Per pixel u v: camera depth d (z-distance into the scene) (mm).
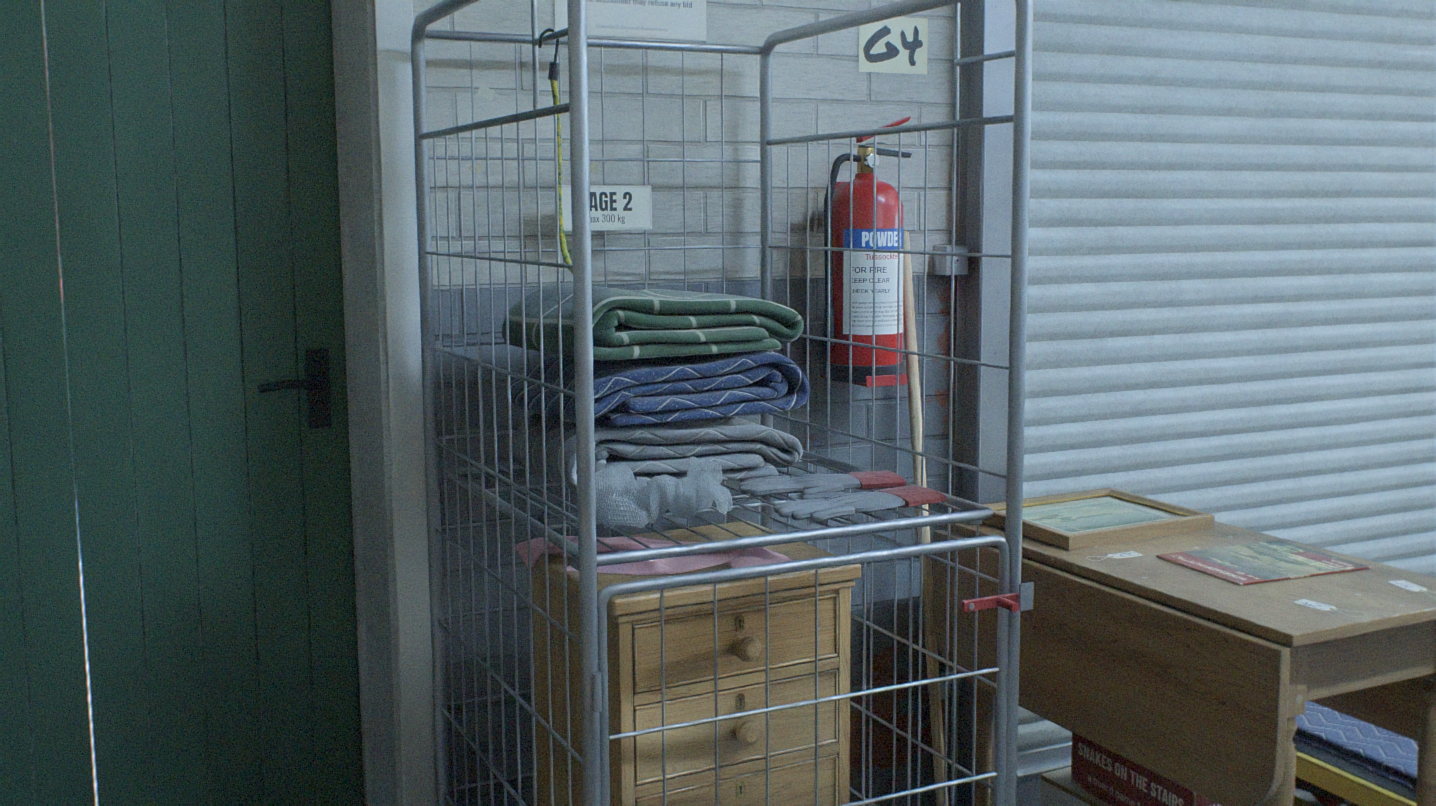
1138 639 2270
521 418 2590
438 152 2469
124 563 2569
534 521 2003
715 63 2673
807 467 2603
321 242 2652
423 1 2428
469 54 2472
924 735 3062
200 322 2577
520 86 2518
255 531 2661
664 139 2646
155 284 2537
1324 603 2173
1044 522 2681
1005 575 2049
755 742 2206
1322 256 3326
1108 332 3080
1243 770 2087
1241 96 3163
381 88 2401
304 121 2614
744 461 2294
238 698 2683
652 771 2165
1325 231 3320
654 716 2156
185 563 2614
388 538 2510
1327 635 2048
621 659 2116
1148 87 3058
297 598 2709
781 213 2769
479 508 2575
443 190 2480
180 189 2537
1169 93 3075
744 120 2712
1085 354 3056
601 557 1803
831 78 2782
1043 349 3009
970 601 2005
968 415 2976
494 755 2643
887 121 2847
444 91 2461
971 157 2910
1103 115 3014
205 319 2580
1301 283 3307
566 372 2295
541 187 2556
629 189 2556
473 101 2419
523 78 2518
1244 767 2085
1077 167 2998
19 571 2498
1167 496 3213
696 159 2612
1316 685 2123
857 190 2676
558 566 2287
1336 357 3384
